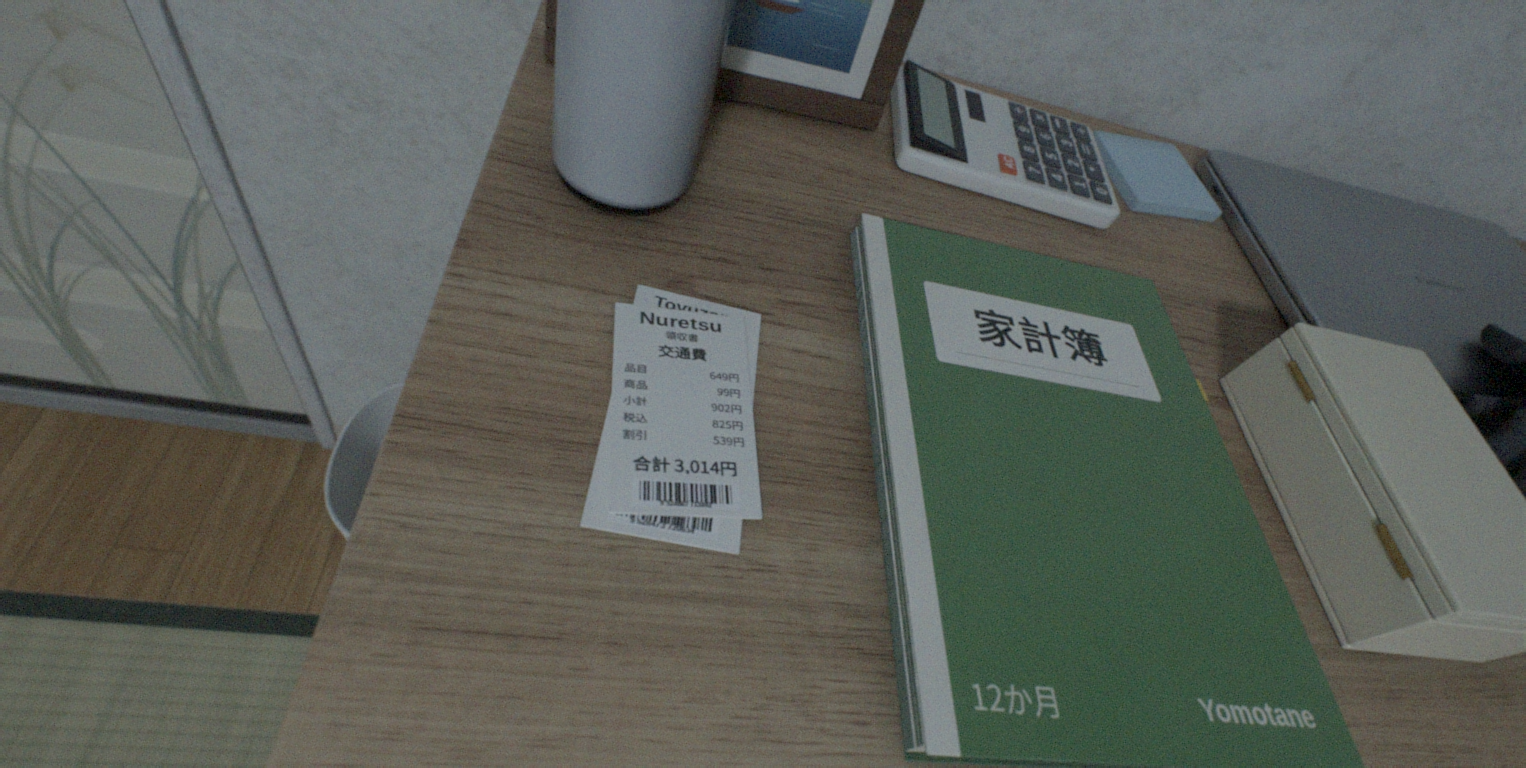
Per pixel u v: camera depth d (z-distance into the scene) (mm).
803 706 237
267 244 670
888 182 420
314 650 207
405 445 249
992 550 274
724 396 296
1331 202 535
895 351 319
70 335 819
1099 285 393
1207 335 423
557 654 225
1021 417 318
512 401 270
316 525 907
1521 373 468
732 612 248
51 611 781
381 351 803
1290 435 354
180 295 764
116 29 529
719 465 276
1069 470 308
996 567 270
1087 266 400
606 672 226
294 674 812
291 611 846
